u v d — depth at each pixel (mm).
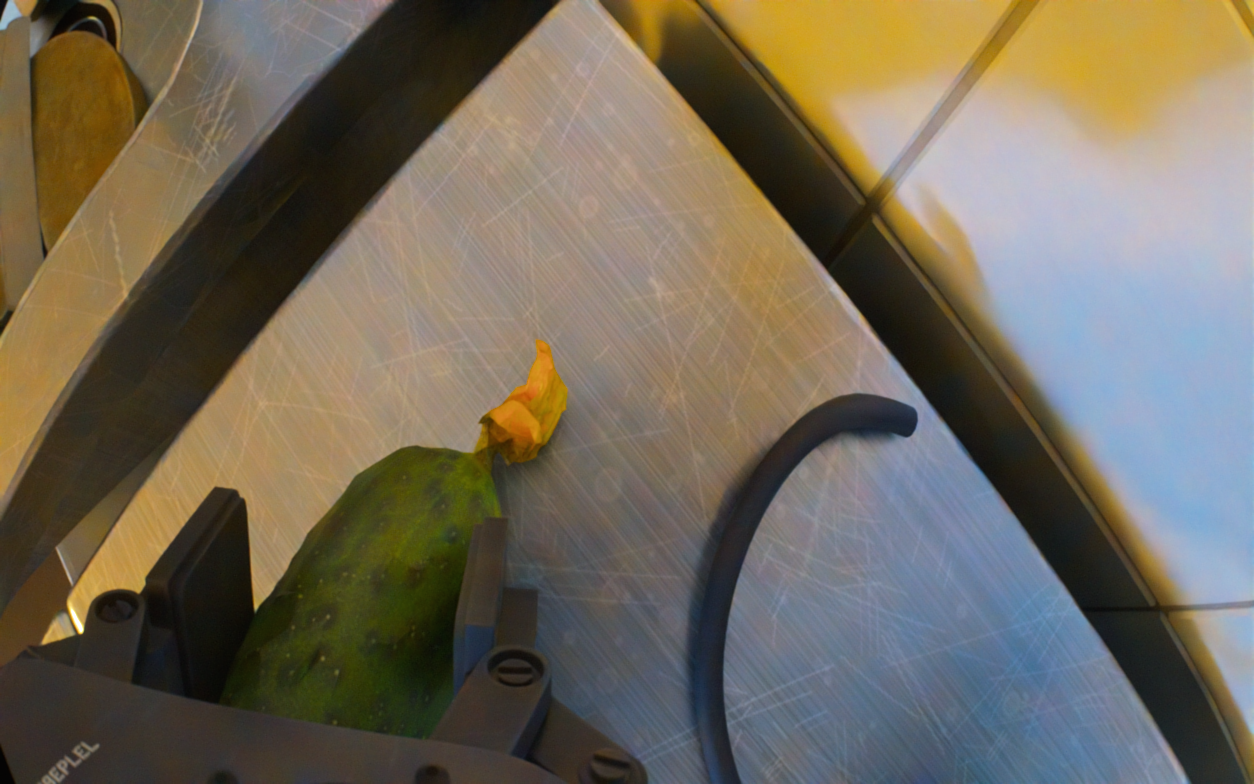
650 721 209
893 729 213
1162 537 221
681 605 214
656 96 234
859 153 241
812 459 222
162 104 233
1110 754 216
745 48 255
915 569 220
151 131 232
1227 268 145
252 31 239
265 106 235
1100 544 255
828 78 230
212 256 249
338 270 220
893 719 213
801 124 260
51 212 316
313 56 239
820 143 259
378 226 222
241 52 237
